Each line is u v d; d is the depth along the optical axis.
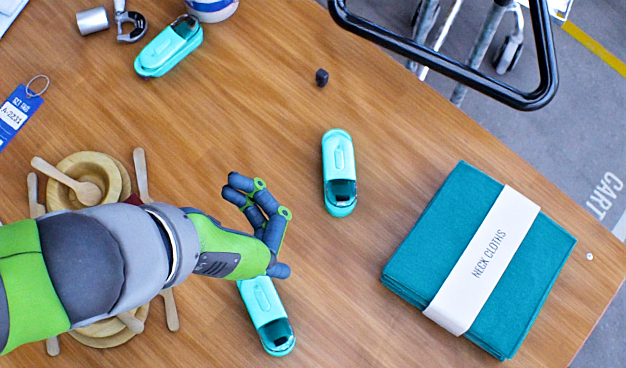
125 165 0.966
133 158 0.971
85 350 0.860
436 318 0.866
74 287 0.386
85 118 0.994
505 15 2.151
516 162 0.987
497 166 0.984
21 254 0.353
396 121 1.007
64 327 0.385
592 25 2.155
